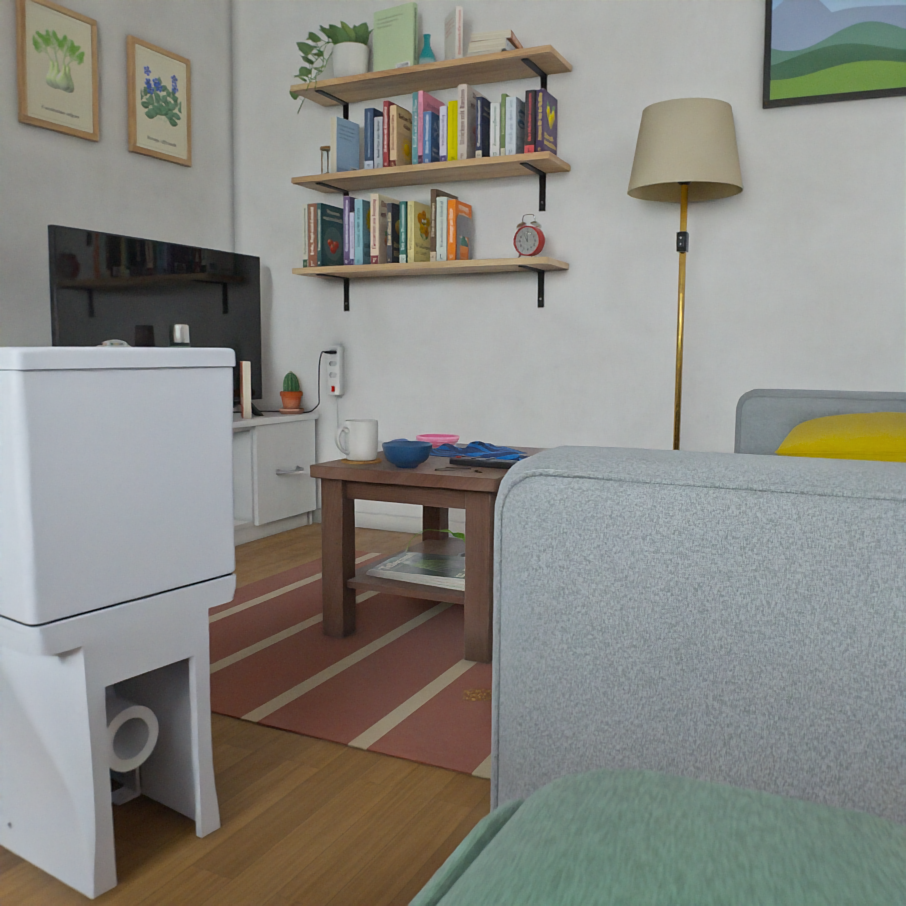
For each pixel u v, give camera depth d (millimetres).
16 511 969
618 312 2875
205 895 1078
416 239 2986
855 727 660
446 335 3161
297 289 3426
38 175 2677
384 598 2402
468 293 3105
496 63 2782
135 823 1243
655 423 2859
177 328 2803
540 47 2673
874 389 2558
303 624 2166
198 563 1177
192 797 1249
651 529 714
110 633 1063
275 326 3491
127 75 2967
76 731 1044
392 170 2943
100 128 2883
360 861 1158
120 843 1190
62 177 2759
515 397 3067
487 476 1856
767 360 2684
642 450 808
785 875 148
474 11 2985
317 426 3451
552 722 773
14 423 953
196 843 1195
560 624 761
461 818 1270
